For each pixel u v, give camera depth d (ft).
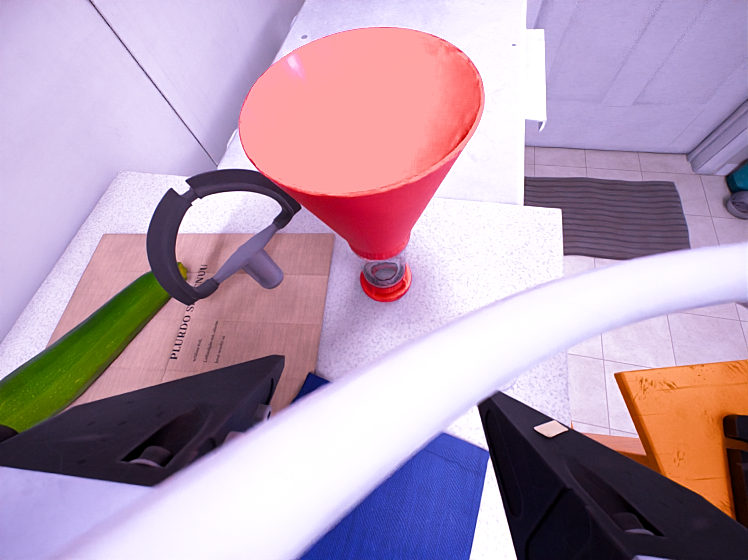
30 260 1.174
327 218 0.467
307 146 0.580
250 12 2.168
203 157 1.939
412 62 0.508
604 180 4.437
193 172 1.878
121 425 0.192
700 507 0.196
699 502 0.200
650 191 4.283
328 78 0.541
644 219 4.126
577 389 3.402
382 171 0.684
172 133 1.697
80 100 1.257
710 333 3.473
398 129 0.601
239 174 0.692
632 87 3.812
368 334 0.928
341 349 0.919
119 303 0.919
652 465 0.761
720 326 3.490
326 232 1.103
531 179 4.598
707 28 3.178
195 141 1.859
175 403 0.226
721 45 3.278
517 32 1.711
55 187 1.217
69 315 1.071
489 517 0.711
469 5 1.878
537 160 4.781
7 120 1.058
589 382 3.417
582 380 3.433
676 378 0.808
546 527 0.214
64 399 0.855
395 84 0.545
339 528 0.717
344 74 0.543
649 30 3.284
